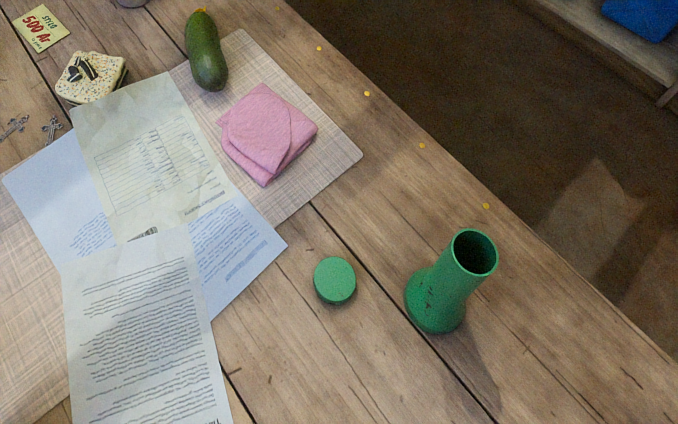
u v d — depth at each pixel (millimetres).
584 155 1641
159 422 532
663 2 1653
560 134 1687
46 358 567
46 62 814
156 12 872
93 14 873
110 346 571
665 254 1456
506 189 1580
